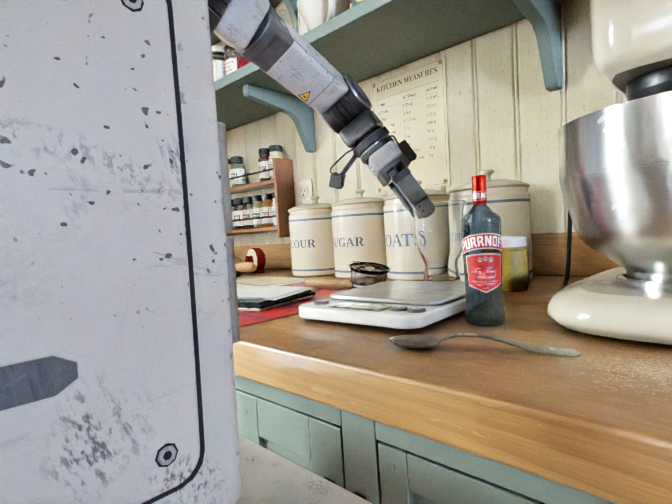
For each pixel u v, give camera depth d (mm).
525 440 254
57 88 91
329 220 1077
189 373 109
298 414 450
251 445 322
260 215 1396
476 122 924
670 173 333
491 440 268
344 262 982
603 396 261
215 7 467
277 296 629
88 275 94
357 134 719
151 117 104
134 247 100
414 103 1021
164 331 105
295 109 1204
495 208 745
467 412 277
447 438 289
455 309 490
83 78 94
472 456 317
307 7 925
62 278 90
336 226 994
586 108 784
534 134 846
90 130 95
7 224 84
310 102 679
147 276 102
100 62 96
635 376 291
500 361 334
